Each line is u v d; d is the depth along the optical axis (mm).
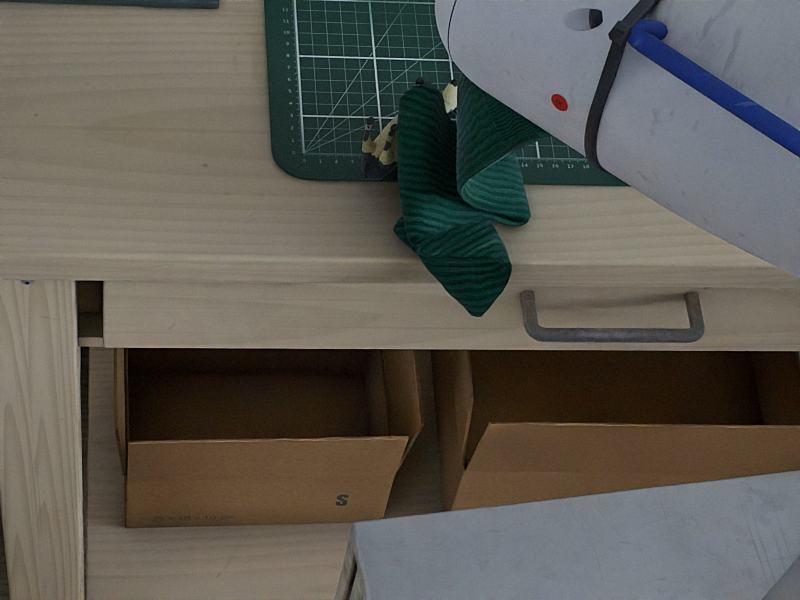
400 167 1140
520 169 1196
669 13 658
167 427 1879
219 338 1261
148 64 1207
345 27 1243
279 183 1168
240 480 1754
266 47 1225
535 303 1239
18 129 1164
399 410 1776
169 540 1815
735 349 1325
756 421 1975
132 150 1167
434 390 1943
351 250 1147
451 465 1831
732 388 1994
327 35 1237
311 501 1804
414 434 1723
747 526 1194
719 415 1973
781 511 1204
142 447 1661
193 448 1673
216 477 1737
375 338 1276
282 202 1160
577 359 1989
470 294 1142
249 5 1246
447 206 1140
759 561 1182
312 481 1769
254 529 1833
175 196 1152
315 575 1814
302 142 1184
